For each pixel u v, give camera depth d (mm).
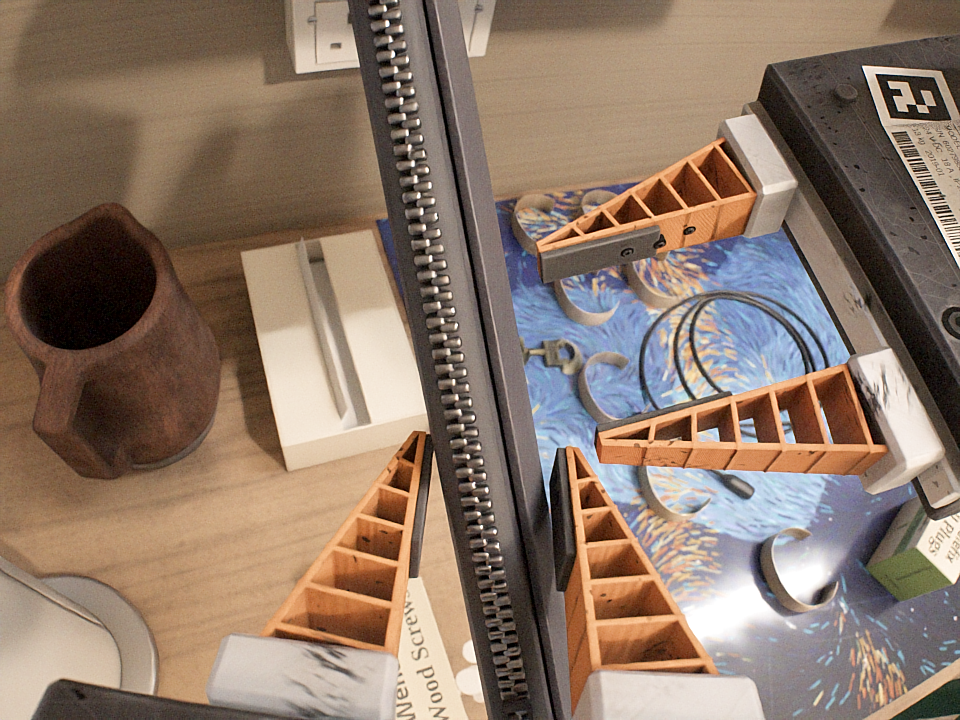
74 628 365
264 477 534
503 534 139
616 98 661
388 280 650
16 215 525
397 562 123
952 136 163
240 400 563
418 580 446
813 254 175
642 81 651
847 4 638
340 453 544
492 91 601
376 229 679
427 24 135
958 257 146
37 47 414
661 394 633
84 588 456
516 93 613
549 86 618
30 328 401
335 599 116
